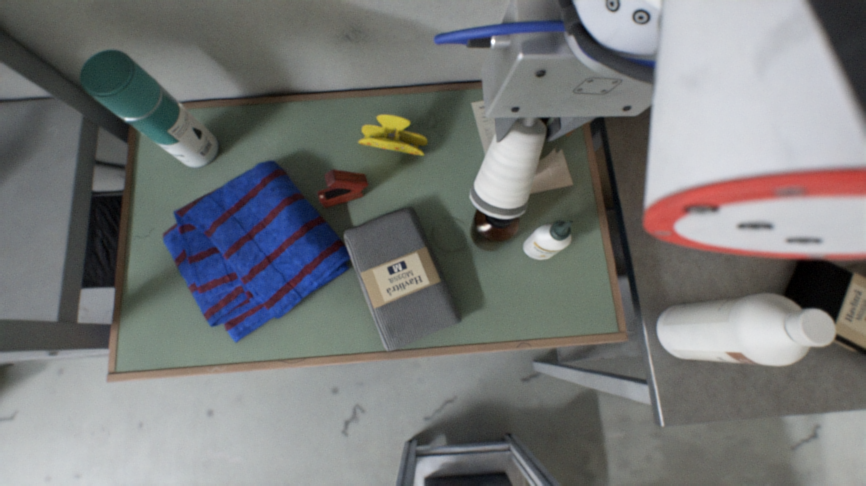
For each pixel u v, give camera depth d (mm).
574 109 316
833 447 1416
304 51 624
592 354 1278
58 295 596
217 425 1433
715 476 1396
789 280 691
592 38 223
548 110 315
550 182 677
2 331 506
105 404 1448
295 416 1439
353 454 1412
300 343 620
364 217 664
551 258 649
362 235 629
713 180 100
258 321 618
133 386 1462
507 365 1477
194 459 1408
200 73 654
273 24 568
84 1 509
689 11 118
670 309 660
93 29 552
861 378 656
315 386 1461
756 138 94
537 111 316
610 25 207
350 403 1448
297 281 616
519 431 1428
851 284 659
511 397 1453
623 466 1403
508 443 1299
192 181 678
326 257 623
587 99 301
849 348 658
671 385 653
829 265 669
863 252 126
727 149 99
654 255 700
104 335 665
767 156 92
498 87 284
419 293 608
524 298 635
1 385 1463
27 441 1421
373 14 565
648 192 127
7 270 604
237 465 1404
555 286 639
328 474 1398
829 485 1389
